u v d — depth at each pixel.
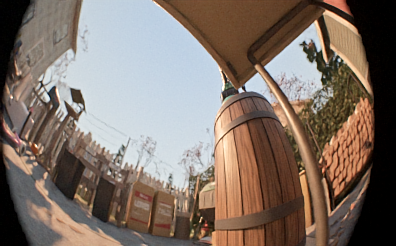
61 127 1.050
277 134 0.294
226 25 0.274
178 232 1.679
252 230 0.184
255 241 0.163
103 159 1.716
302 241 0.089
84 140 1.624
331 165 0.398
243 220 0.214
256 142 0.304
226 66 0.338
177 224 1.793
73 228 0.255
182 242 1.327
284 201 0.175
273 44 0.269
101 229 0.598
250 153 0.298
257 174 0.253
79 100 1.577
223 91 0.728
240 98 0.444
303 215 0.137
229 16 0.253
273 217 0.167
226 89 0.733
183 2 0.242
